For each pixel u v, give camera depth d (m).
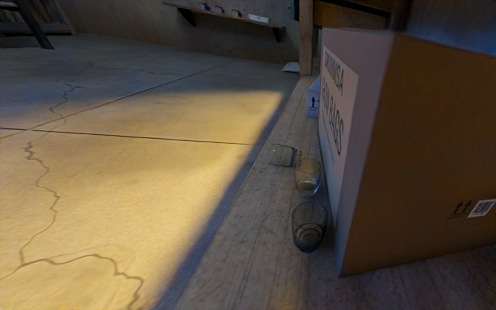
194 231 0.479
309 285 0.218
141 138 0.743
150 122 0.846
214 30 2.192
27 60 1.162
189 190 0.580
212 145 0.788
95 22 1.994
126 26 2.050
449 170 0.168
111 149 0.665
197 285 0.199
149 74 1.338
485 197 0.214
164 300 0.361
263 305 0.195
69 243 0.410
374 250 0.214
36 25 1.321
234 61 2.164
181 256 0.427
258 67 2.130
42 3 1.682
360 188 0.150
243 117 1.049
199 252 0.441
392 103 0.115
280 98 1.413
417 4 0.985
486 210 0.232
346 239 0.188
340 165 0.215
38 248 0.392
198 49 2.263
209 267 0.215
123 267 0.392
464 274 0.263
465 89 0.123
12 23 1.466
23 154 0.580
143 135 0.761
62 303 0.333
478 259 0.287
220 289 0.200
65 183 0.525
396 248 0.226
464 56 0.110
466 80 0.120
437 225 0.221
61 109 0.807
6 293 0.331
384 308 0.212
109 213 0.478
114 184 0.550
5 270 0.355
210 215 0.524
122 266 0.393
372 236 0.196
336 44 0.244
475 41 0.589
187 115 0.956
